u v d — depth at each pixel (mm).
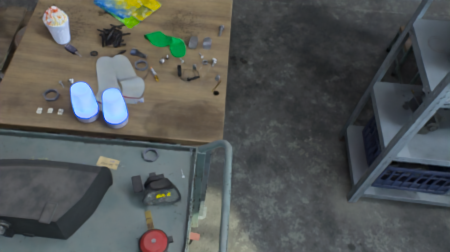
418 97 2058
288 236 2227
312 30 3151
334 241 2237
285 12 3239
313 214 2311
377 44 3120
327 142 2589
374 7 3351
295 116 2681
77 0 1934
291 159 2496
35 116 1567
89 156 1459
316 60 2979
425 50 1759
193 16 1952
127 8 1928
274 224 2257
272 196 2348
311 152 2537
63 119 1570
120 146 1492
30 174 1222
